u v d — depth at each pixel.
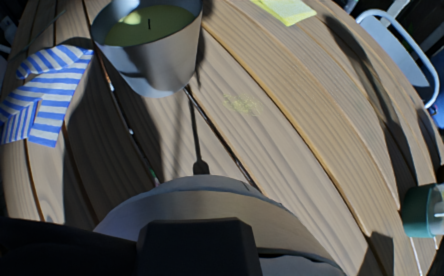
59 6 0.292
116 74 0.217
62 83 0.201
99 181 0.170
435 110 0.660
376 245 0.160
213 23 0.262
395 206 0.185
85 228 0.151
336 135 0.209
